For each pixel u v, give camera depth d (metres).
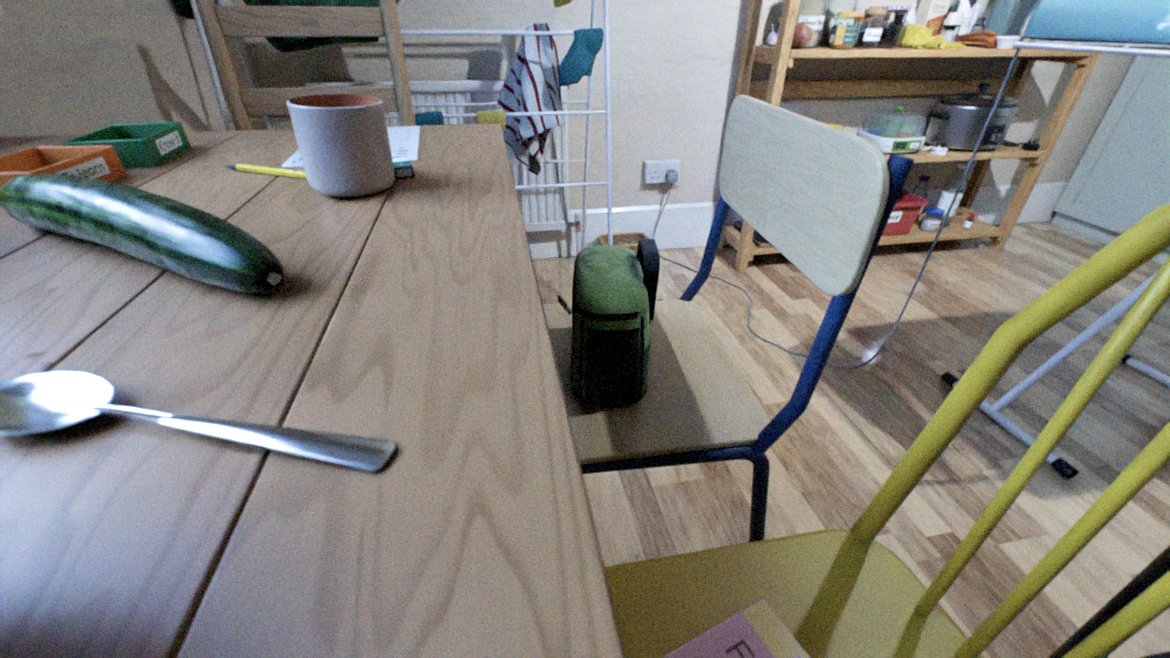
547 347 0.266
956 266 2.122
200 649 0.139
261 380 0.240
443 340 0.271
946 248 2.285
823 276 0.551
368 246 0.377
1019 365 1.525
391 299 0.308
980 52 1.737
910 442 1.247
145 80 1.090
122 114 1.011
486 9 1.652
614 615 0.149
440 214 0.437
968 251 2.258
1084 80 1.878
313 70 1.651
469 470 0.194
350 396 0.231
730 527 1.037
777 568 0.487
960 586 0.934
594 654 0.139
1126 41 0.760
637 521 1.047
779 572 0.483
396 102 1.152
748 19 1.782
